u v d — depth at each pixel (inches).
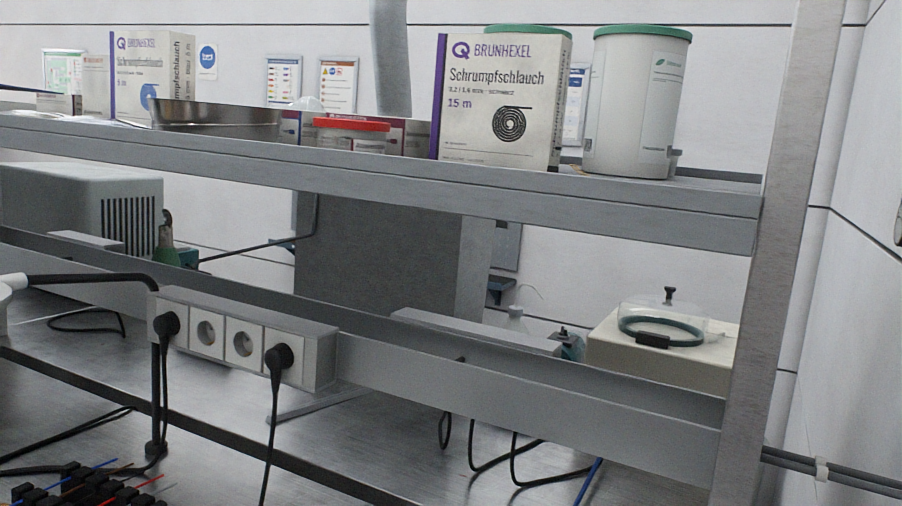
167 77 36.02
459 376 31.76
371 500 39.14
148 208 73.46
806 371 81.80
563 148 103.78
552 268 107.30
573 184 17.25
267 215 134.77
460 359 35.68
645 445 27.89
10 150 174.16
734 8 89.95
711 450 26.64
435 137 29.05
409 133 29.03
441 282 52.66
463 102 28.22
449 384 32.09
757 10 88.69
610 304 103.57
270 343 34.65
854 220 64.29
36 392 47.53
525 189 17.89
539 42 26.40
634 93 30.18
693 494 41.09
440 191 19.13
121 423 43.98
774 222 24.07
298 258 59.35
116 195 69.56
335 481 40.28
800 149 23.37
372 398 51.47
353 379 34.86
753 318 24.84
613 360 46.76
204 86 138.24
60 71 159.59
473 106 28.04
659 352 45.14
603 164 31.39
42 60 162.02
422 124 29.96
